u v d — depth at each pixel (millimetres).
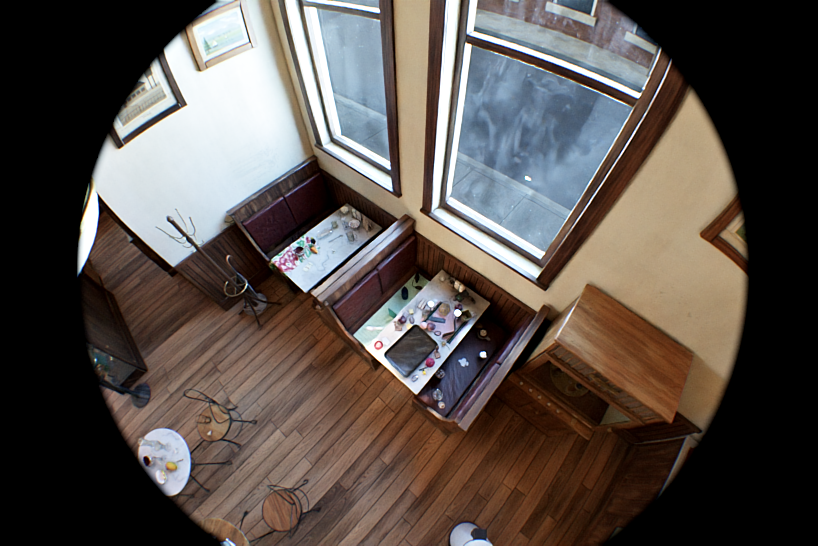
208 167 2403
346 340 3092
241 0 1714
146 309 3534
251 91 2303
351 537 2356
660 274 1421
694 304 1368
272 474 2622
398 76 1727
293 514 2101
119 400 2876
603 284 1745
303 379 3127
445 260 2867
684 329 1506
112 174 1776
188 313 3518
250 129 2507
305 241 3184
